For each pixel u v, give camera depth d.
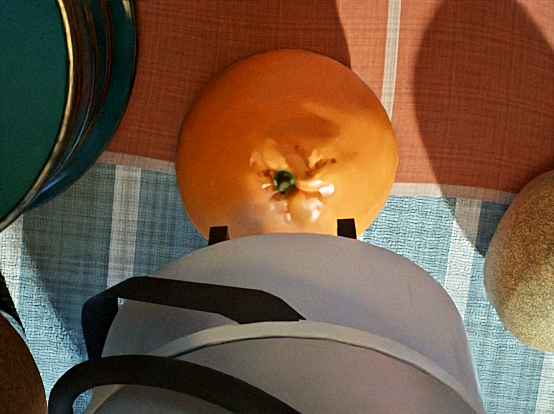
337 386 0.159
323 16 0.316
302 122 0.275
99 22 0.287
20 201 0.256
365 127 0.281
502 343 0.340
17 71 0.250
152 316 0.207
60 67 0.250
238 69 0.288
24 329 0.338
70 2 0.251
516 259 0.295
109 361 0.168
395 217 0.331
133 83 0.316
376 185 0.286
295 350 0.165
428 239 0.332
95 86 0.279
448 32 0.318
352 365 0.164
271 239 0.217
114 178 0.327
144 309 0.211
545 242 0.290
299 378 0.159
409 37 0.318
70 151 0.287
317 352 0.165
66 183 0.320
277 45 0.318
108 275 0.334
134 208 0.330
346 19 0.317
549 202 0.294
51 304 0.336
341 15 0.317
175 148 0.325
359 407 0.156
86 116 0.282
